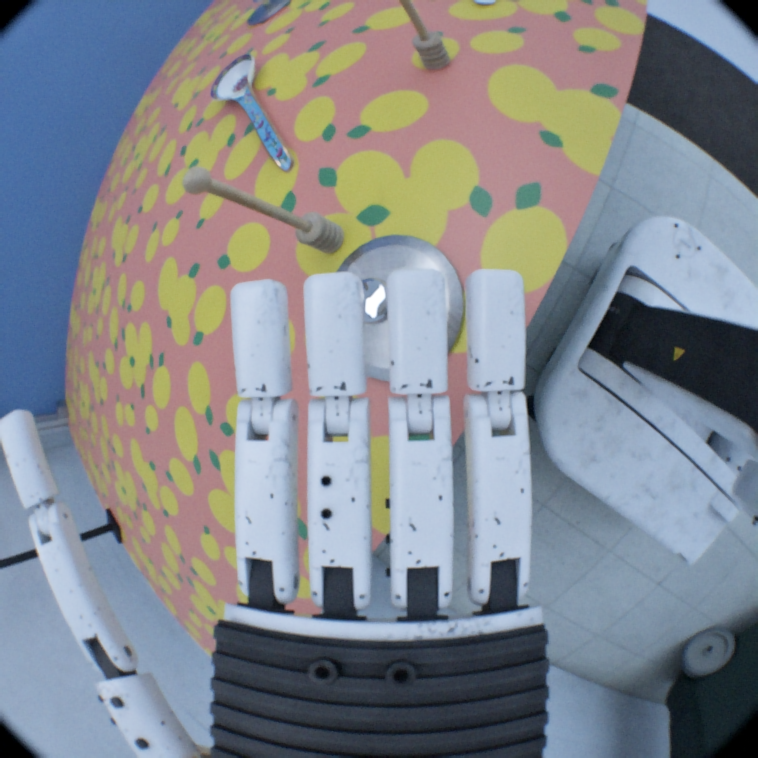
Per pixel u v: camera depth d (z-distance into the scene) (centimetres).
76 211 41.8
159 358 29.8
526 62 12.2
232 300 7.4
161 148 30.1
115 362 36.8
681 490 35.8
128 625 42.6
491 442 7.2
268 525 7.0
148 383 31.6
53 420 55.9
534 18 10.7
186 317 26.9
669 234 34.0
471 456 7.5
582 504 76.2
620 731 39.5
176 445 29.7
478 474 7.1
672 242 34.0
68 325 53.8
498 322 7.1
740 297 28.1
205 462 27.4
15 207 27.3
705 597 50.9
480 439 7.3
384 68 16.4
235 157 23.1
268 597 6.4
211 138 24.8
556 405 46.1
